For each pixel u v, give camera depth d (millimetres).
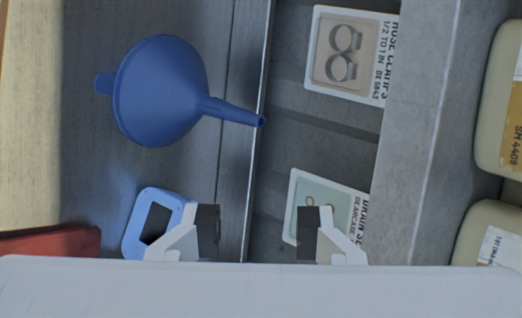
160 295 183
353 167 706
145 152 664
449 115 336
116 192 648
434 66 308
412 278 188
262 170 805
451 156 357
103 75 588
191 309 178
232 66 719
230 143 742
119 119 615
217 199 774
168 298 182
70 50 555
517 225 380
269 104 757
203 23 675
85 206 621
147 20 614
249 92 706
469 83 347
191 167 727
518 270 372
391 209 340
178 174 714
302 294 183
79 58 565
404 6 315
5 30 496
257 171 807
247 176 729
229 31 710
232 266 196
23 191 558
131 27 601
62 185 591
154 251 213
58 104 562
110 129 618
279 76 740
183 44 637
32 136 550
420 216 329
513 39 343
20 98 529
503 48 347
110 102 608
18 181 551
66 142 581
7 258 198
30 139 549
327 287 186
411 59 317
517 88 343
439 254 391
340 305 179
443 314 175
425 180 322
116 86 602
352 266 195
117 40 592
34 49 526
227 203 762
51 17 529
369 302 180
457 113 345
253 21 684
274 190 772
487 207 400
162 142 649
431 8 304
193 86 603
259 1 673
